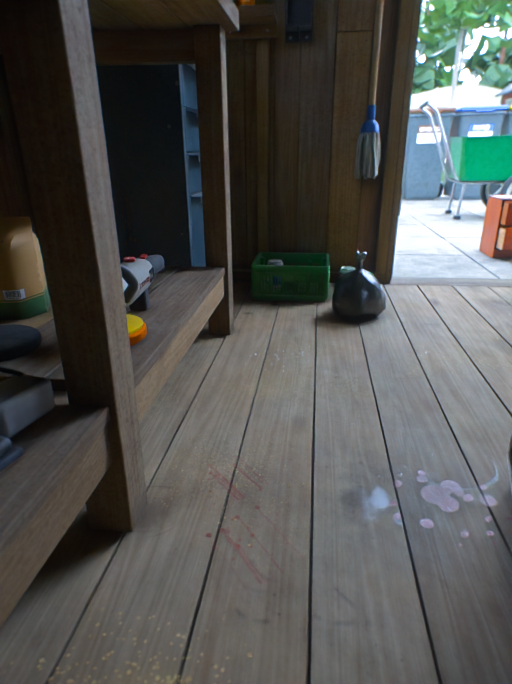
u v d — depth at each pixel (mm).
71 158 537
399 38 1750
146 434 989
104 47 1273
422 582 650
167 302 1099
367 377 1229
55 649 570
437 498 804
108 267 611
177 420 1039
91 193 559
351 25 1795
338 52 1831
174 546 710
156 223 1521
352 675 538
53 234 573
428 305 1794
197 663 551
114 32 1257
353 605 618
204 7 1072
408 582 650
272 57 1863
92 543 718
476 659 556
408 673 540
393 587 642
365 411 1069
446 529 739
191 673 541
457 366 1288
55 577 663
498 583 650
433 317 1665
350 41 1814
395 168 1908
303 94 1894
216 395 1144
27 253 967
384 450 930
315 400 1119
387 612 609
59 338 624
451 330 1541
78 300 601
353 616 604
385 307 1647
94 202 568
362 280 1604
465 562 681
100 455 644
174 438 975
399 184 1927
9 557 459
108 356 626
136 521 748
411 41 1749
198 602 628
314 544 711
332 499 801
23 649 571
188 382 1210
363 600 624
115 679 537
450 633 584
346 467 881
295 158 1983
